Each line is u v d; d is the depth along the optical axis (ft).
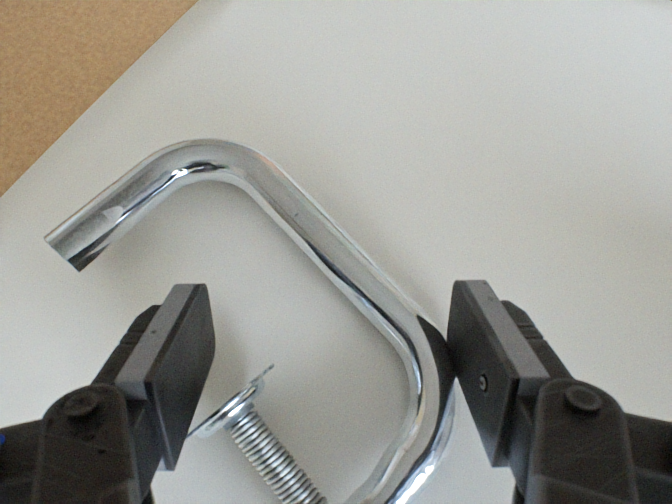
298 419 0.369
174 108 0.473
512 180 0.440
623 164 0.445
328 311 0.399
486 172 0.443
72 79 0.489
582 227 0.423
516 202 0.432
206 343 0.351
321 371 0.382
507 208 0.430
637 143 0.453
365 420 0.368
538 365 0.249
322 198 0.436
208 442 0.364
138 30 0.511
